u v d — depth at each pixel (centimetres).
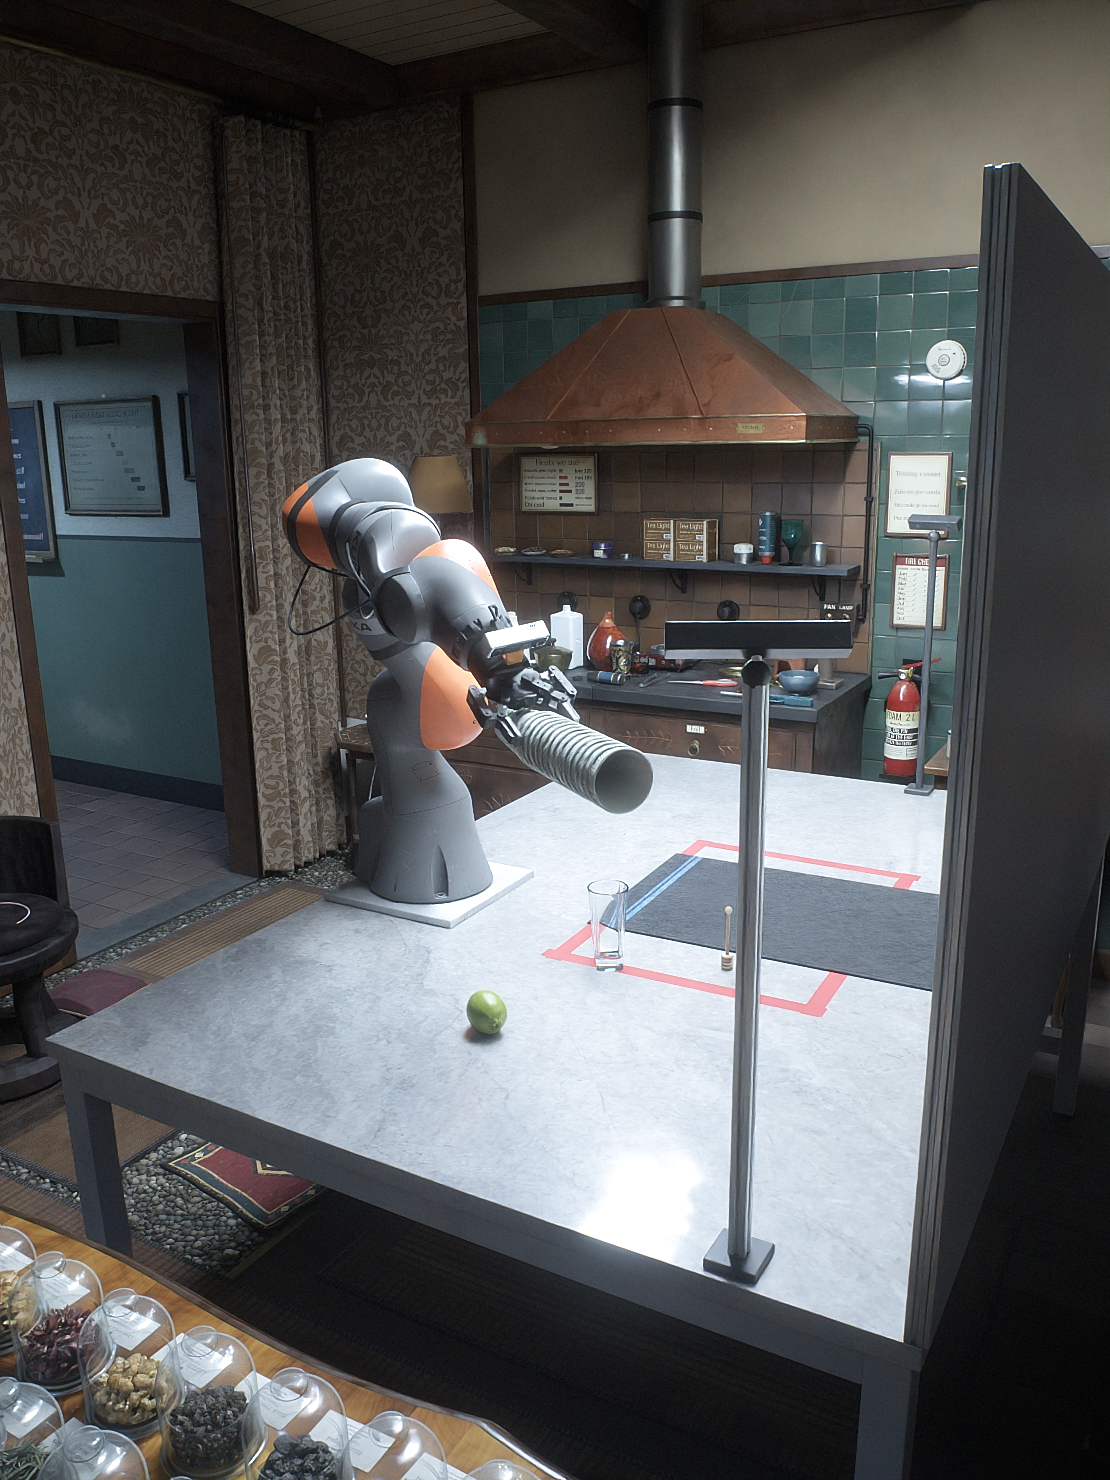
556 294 402.2
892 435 357.8
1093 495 151.7
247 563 432.2
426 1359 216.8
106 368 520.8
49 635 582.8
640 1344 218.9
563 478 414.8
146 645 548.2
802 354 365.6
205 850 496.1
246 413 418.5
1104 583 178.4
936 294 341.9
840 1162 142.4
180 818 539.3
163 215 385.1
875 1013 179.1
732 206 366.1
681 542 387.6
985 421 91.1
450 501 418.8
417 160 418.2
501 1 313.1
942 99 329.0
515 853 252.0
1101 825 229.5
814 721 331.9
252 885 456.5
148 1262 243.2
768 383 326.7
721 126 362.0
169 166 384.6
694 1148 146.0
